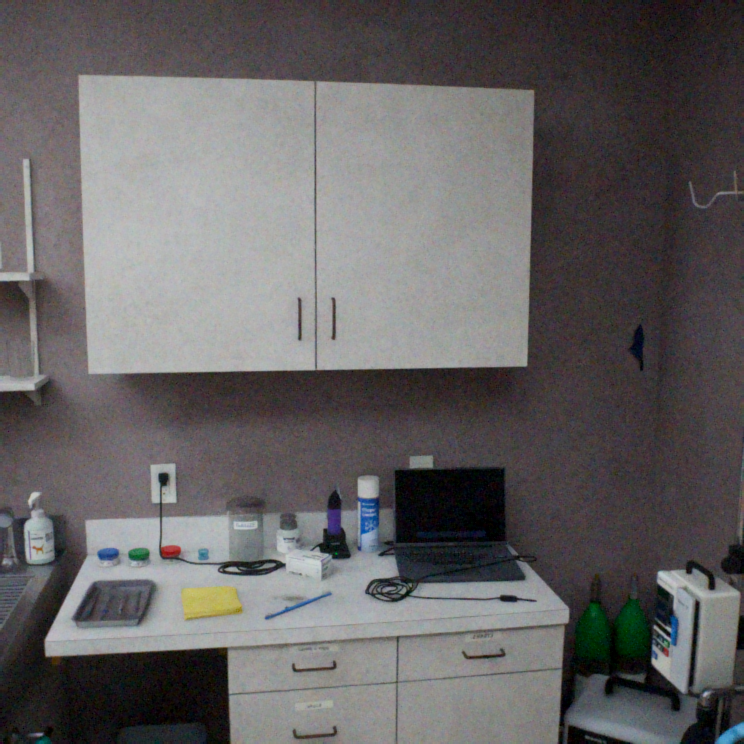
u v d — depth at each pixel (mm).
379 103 1959
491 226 2043
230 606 1936
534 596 2029
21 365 2207
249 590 2060
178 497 2324
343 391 2358
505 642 1965
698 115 2244
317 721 1916
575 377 2464
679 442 2385
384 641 1914
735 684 1460
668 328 2438
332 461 2381
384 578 2132
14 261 2167
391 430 2396
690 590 1511
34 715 1956
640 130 2391
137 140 1883
